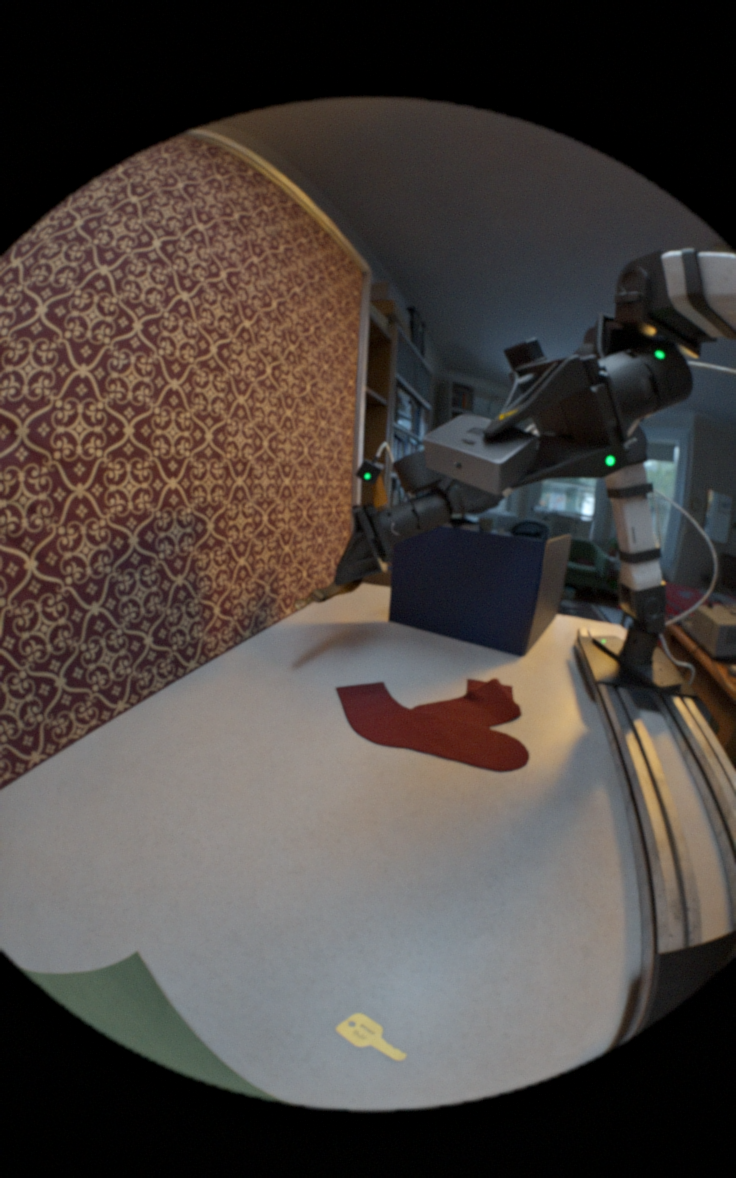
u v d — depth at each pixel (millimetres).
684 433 2959
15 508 236
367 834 283
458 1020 116
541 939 171
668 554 3504
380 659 617
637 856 219
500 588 632
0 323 129
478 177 698
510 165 553
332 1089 54
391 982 151
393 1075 71
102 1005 67
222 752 369
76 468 295
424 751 393
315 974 154
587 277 1283
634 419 200
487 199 851
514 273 1481
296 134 428
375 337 1535
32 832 193
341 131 436
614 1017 74
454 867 248
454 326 2430
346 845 270
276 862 246
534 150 384
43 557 279
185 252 300
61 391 245
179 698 459
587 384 165
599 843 250
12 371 178
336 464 874
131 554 395
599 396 168
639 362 174
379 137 485
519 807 309
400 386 1911
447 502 530
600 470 192
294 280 531
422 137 466
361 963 166
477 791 334
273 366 564
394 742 408
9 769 235
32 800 228
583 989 116
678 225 401
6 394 183
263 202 359
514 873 236
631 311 160
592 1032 68
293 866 244
